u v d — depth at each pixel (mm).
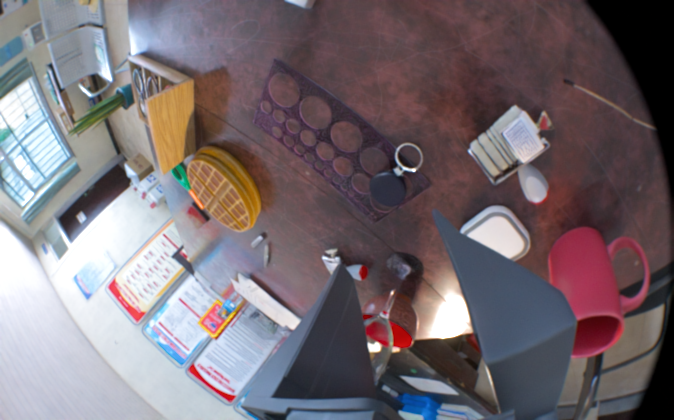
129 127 2708
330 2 117
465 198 182
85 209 3421
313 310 102
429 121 156
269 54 188
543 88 66
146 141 2679
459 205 191
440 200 203
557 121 72
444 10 77
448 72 115
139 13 191
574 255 93
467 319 290
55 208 3004
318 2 121
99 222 3300
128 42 1295
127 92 1592
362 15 116
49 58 1168
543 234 134
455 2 67
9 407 441
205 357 2980
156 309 3156
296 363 79
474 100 116
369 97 174
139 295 3008
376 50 135
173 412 2612
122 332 2837
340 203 300
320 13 130
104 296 2929
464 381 807
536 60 56
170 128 308
